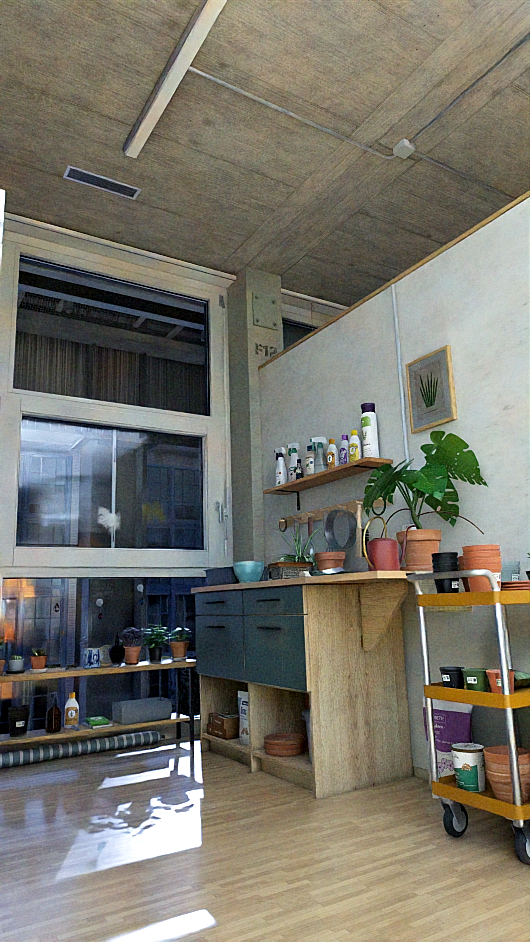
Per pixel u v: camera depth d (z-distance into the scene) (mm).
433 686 2071
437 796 2033
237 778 2793
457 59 2729
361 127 3102
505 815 1804
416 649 2797
